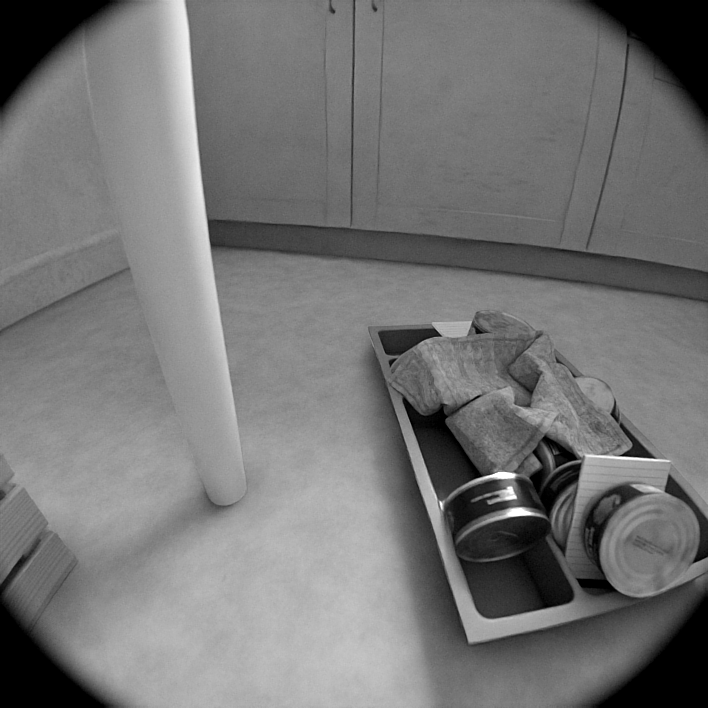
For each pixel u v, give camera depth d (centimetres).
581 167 83.7
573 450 34.8
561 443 35.4
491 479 31.0
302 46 86.0
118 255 104.2
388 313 82.5
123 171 21.5
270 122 97.6
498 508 28.9
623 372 63.3
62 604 29.1
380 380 60.5
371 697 25.0
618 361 66.5
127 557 33.9
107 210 99.0
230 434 35.7
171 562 33.9
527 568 33.3
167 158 21.9
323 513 39.4
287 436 49.2
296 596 31.8
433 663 27.1
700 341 74.2
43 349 67.3
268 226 120.9
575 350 69.8
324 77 88.7
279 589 32.3
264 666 26.7
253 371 62.2
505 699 24.4
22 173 72.9
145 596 30.9
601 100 75.2
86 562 33.0
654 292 99.1
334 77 87.8
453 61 80.0
